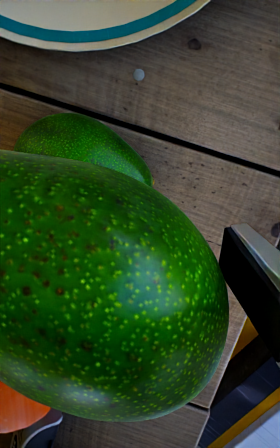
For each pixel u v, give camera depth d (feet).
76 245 0.273
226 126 0.955
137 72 0.948
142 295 0.277
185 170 0.992
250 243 0.349
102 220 0.284
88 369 0.275
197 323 0.300
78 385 0.281
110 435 1.211
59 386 0.284
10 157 0.315
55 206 0.283
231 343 1.090
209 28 0.908
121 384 0.283
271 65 0.912
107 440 1.217
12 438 1.207
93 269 0.271
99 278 0.271
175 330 0.288
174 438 1.186
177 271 0.293
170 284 0.287
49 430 1.093
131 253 0.280
